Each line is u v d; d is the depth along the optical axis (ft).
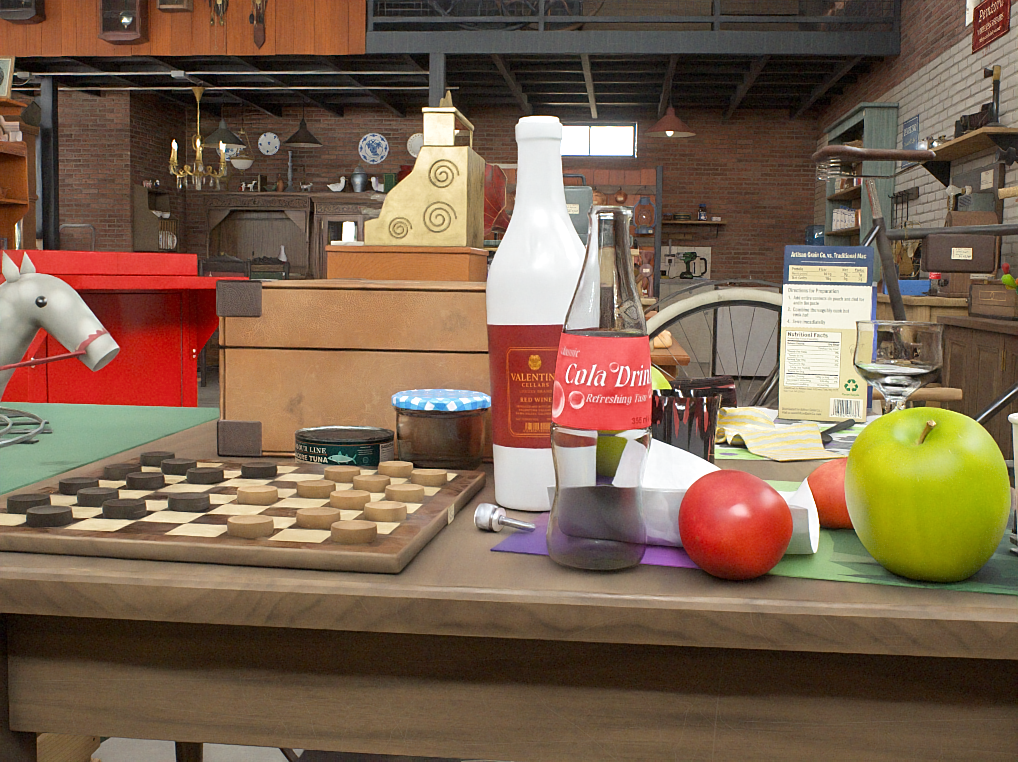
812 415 4.742
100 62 29.875
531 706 2.328
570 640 2.156
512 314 2.798
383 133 38.502
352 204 37.669
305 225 38.138
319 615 2.183
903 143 25.427
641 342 2.238
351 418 3.577
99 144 34.738
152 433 4.564
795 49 26.212
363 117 38.518
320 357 3.566
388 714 2.358
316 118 38.675
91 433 4.533
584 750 2.326
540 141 2.824
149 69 30.997
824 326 4.697
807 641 2.105
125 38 27.018
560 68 29.980
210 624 2.377
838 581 2.242
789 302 4.729
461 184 10.900
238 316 3.569
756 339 36.051
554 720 2.326
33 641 2.418
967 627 2.065
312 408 3.582
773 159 37.393
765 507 2.157
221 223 39.163
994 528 2.150
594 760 2.326
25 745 2.512
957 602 2.106
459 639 2.330
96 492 2.656
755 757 2.294
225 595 2.191
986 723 2.245
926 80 23.660
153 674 2.398
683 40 26.428
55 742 4.708
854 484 2.244
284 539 2.339
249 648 2.374
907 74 25.298
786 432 3.901
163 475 2.880
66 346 6.617
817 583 2.225
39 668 2.422
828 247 4.677
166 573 2.216
